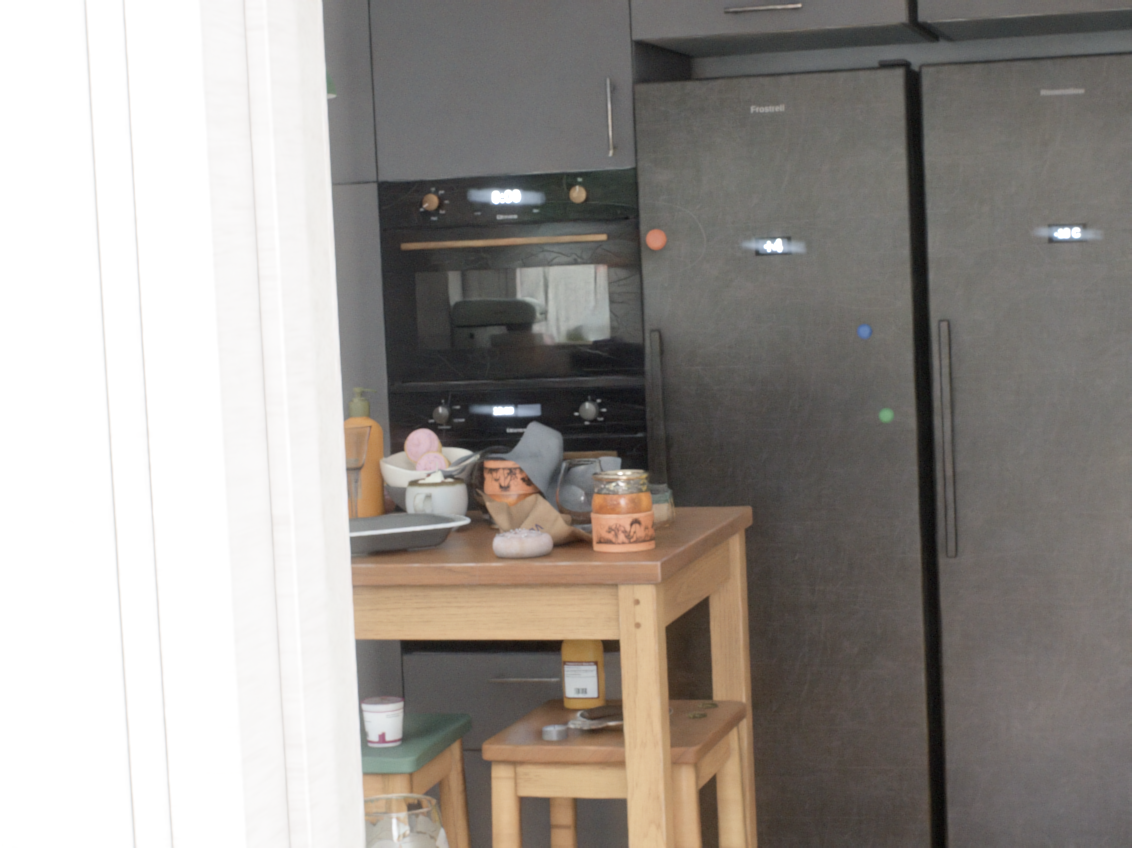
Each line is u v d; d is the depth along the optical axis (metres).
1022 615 5.071
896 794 5.171
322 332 1.598
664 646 3.508
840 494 5.151
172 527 1.335
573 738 3.655
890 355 5.099
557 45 5.269
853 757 5.189
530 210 5.315
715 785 5.276
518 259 5.332
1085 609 5.035
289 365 1.384
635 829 3.497
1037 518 5.046
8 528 1.360
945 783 5.144
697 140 5.171
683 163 5.183
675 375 5.226
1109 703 5.037
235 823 1.340
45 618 1.358
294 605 1.387
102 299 1.339
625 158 5.249
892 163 5.065
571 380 5.326
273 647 1.386
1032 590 5.061
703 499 5.231
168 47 1.313
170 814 1.353
